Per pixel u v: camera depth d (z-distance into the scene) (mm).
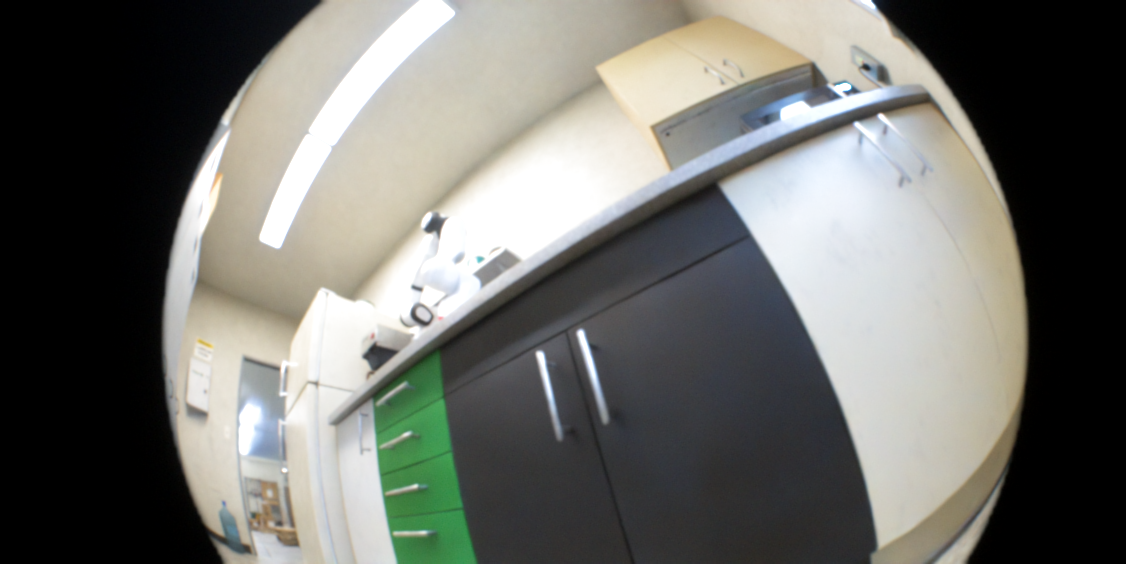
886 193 390
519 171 1861
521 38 1373
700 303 528
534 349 669
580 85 1800
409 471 789
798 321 443
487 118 1840
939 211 321
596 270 645
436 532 686
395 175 1953
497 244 1751
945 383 289
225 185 993
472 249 1862
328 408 1184
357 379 1402
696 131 1068
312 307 1354
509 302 740
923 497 264
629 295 596
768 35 866
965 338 274
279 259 1996
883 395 350
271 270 2030
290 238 1900
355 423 1025
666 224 595
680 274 557
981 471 209
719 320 506
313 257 2210
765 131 495
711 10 1067
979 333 252
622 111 1586
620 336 584
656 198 581
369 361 1371
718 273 524
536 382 646
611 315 603
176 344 474
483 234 1848
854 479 342
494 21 1207
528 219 1680
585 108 1752
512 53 1455
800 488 381
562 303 664
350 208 2006
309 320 1333
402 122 1609
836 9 351
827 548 330
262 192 1371
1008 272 181
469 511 651
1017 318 155
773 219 496
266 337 2276
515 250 1661
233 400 1660
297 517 1055
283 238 1828
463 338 790
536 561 544
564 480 563
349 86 1129
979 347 249
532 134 1932
